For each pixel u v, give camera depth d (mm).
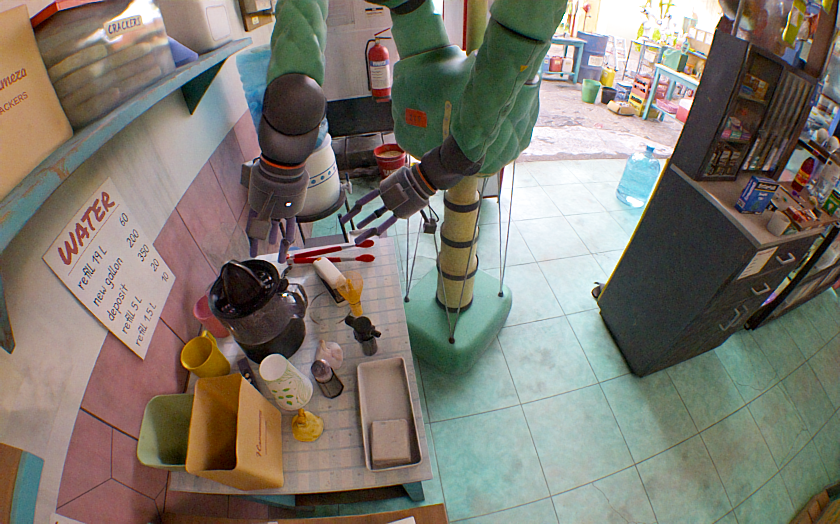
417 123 785
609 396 1283
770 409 1084
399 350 663
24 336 241
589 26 9004
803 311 1464
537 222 2150
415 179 534
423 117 768
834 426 884
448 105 704
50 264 300
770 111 810
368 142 2731
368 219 631
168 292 596
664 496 943
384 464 499
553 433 1195
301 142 378
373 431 521
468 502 1030
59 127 220
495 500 1029
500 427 1231
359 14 1855
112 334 418
